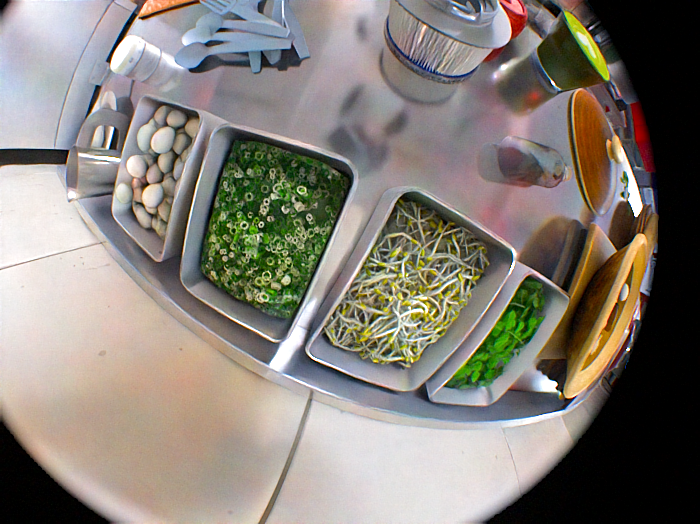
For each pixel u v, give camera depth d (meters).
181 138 0.176
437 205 0.121
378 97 0.160
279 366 0.145
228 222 0.168
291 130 0.184
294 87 0.178
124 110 0.246
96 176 0.178
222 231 0.171
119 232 0.204
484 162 0.141
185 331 0.163
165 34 0.212
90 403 0.053
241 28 0.163
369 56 0.155
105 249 0.196
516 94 0.116
